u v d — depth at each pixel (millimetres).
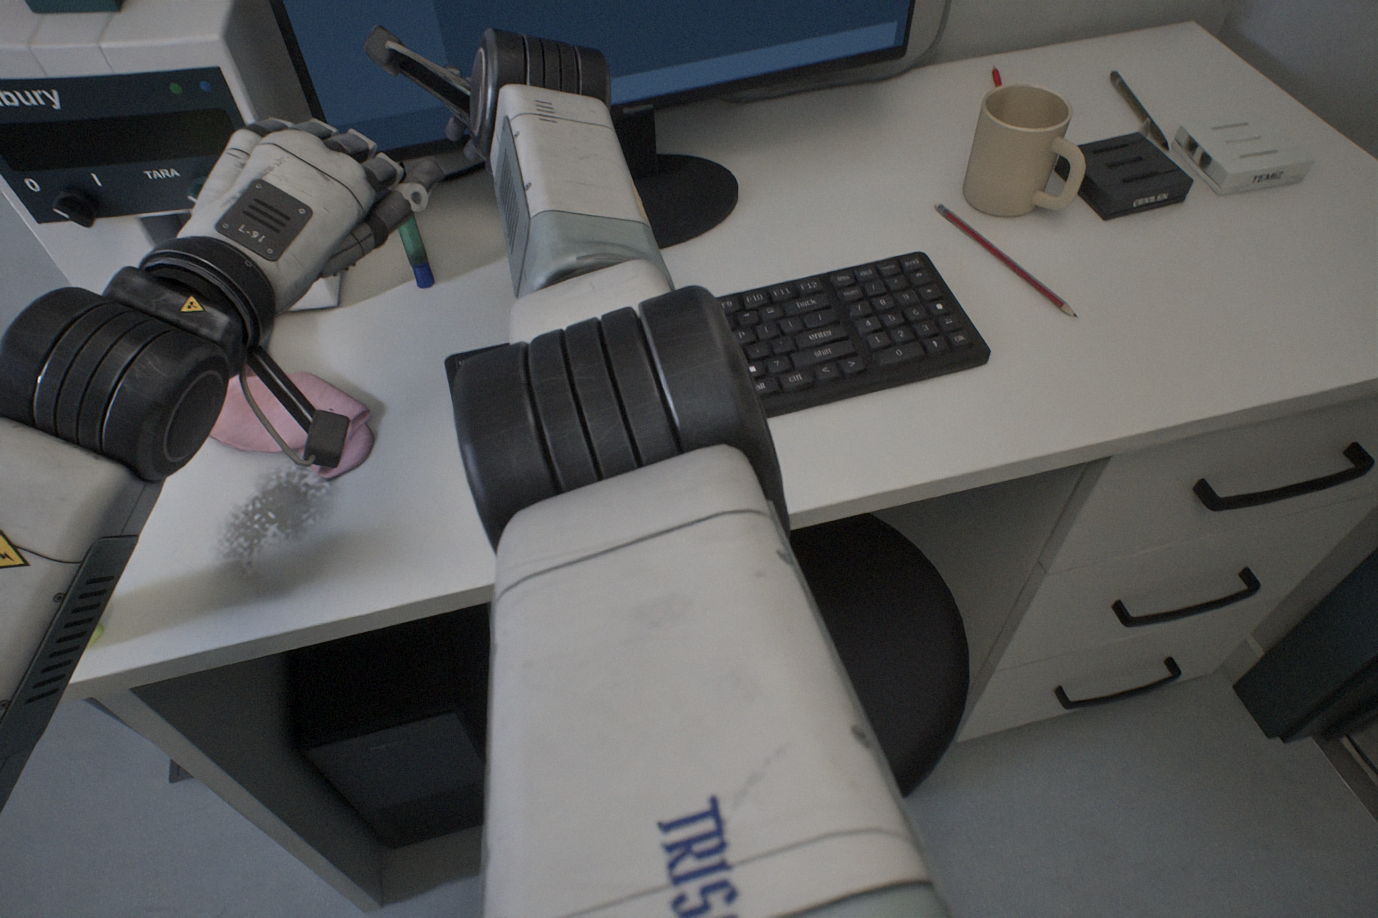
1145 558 957
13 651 391
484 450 271
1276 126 928
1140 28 1124
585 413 271
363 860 1167
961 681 792
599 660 186
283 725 987
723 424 268
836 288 802
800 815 145
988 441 718
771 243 876
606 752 166
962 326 770
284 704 1004
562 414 272
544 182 426
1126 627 1098
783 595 190
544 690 183
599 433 269
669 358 274
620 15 756
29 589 392
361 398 761
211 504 696
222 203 487
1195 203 897
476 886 1221
